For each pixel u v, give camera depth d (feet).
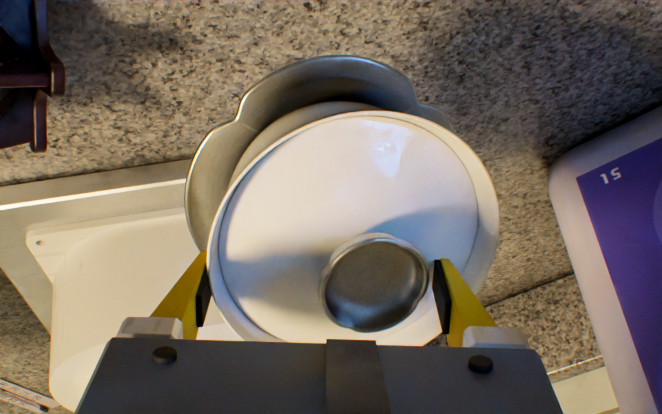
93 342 1.531
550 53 1.496
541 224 1.954
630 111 1.656
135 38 1.353
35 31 1.203
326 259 0.937
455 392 0.673
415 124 0.937
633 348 1.482
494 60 1.494
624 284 1.531
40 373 2.259
